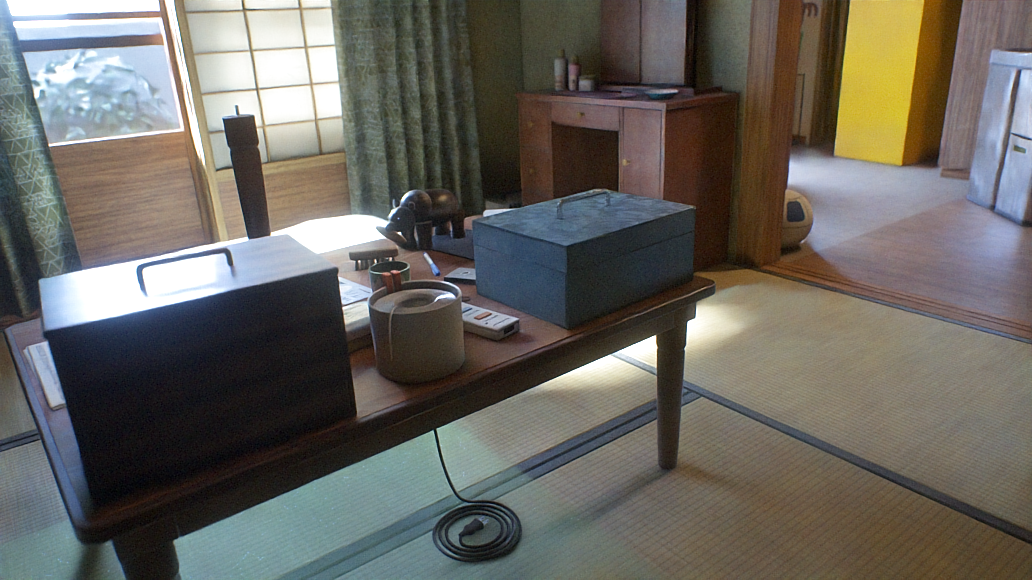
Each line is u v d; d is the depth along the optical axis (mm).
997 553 1231
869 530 1300
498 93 3394
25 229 2356
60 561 1325
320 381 914
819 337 2068
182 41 2554
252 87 2759
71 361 753
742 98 2530
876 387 1783
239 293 829
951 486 1407
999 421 1614
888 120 4163
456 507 1418
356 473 1543
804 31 4776
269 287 846
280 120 2853
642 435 1630
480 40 3265
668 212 1294
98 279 884
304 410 913
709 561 1246
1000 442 1538
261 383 872
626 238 1223
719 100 2461
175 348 806
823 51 4715
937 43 4010
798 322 2174
